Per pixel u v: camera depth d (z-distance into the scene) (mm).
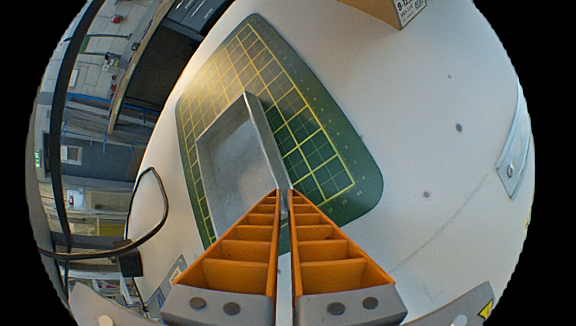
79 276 938
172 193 311
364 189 139
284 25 203
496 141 77
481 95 84
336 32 163
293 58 187
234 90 235
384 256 126
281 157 182
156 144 382
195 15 1132
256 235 92
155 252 360
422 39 113
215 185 225
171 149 329
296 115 179
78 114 1374
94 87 1404
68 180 1807
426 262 106
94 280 1088
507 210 65
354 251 71
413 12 108
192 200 266
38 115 727
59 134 196
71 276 827
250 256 79
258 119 183
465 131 96
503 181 71
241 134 211
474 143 91
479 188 87
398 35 127
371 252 132
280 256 178
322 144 162
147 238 218
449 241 97
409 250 115
